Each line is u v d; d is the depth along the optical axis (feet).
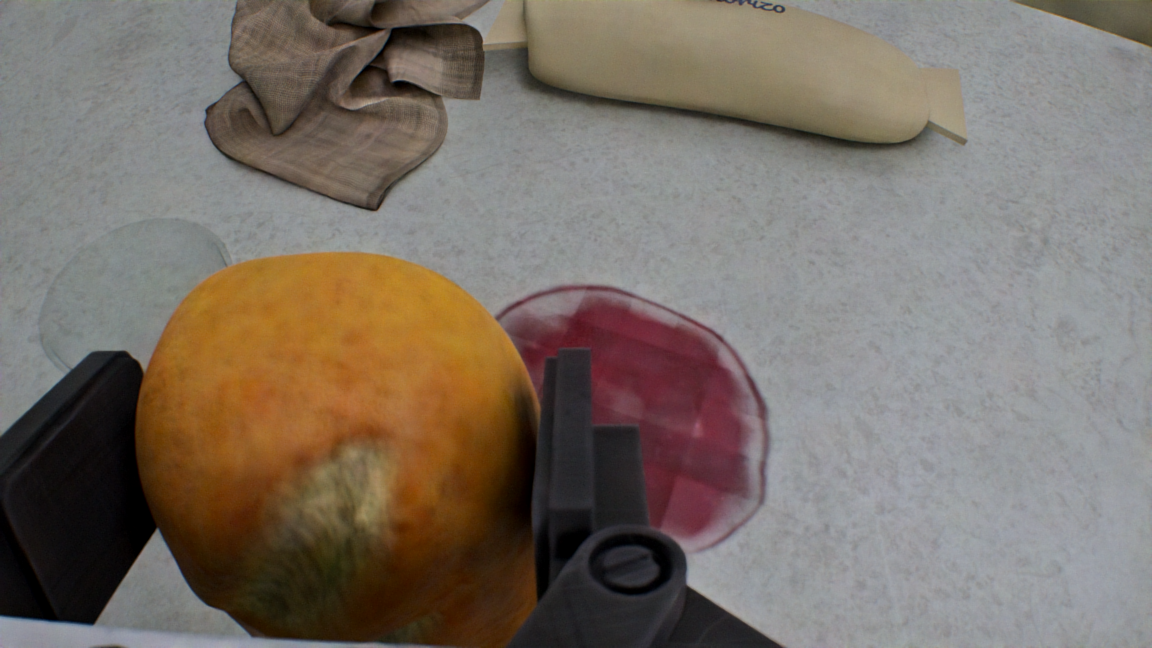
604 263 1.074
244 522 0.322
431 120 1.210
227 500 0.319
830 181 1.176
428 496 0.331
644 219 1.122
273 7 1.249
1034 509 0.873
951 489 0.888
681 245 1.095
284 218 1.113
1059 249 1.110
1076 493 0.884
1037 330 1.023
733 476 0.893
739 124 1.245
